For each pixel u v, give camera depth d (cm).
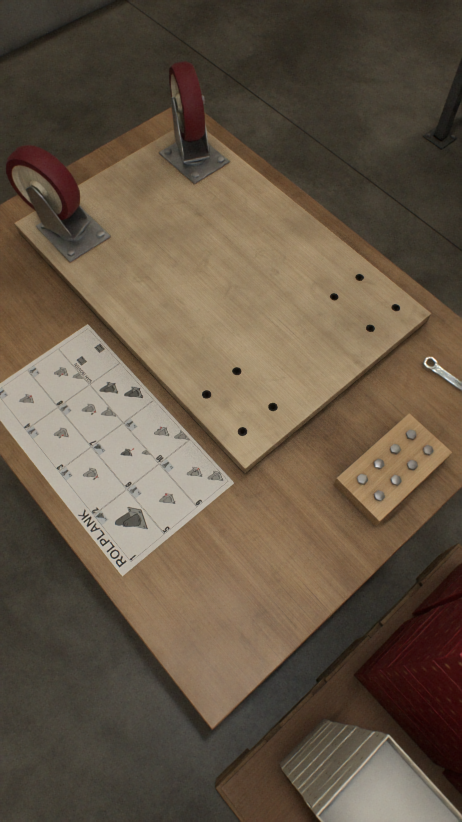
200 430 89.0
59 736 142.0
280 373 90.4
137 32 257.0
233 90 240.7
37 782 137.9
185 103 97.2
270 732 131.9
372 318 94.8
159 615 77.7
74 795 136.8
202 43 253.8
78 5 256.6
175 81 101.8
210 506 84.0
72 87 241.3
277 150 226.1
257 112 235.2
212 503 84.2
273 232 102.2
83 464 86.5
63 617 153.8
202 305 95.7
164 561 80.7
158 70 246.0
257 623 77.4
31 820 134.6
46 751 140.7
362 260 99.7
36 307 98.3
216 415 87.4
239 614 77.9
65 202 92.3
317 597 78.8
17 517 165.0
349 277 98.2
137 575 79.9
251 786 125.3
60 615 154.0
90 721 143.5
